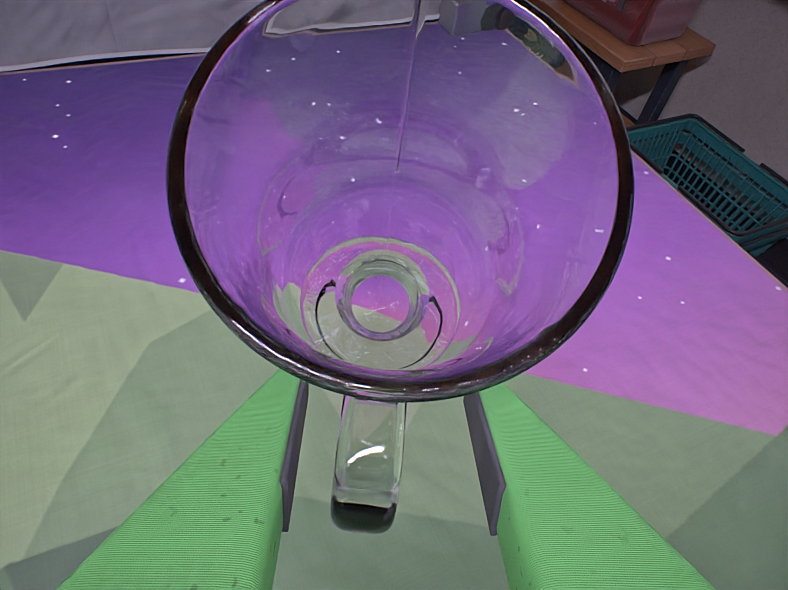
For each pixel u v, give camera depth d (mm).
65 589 78
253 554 85
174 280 414
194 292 409
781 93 1547
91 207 451
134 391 355
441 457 350
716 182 1778
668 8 1464
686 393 402
